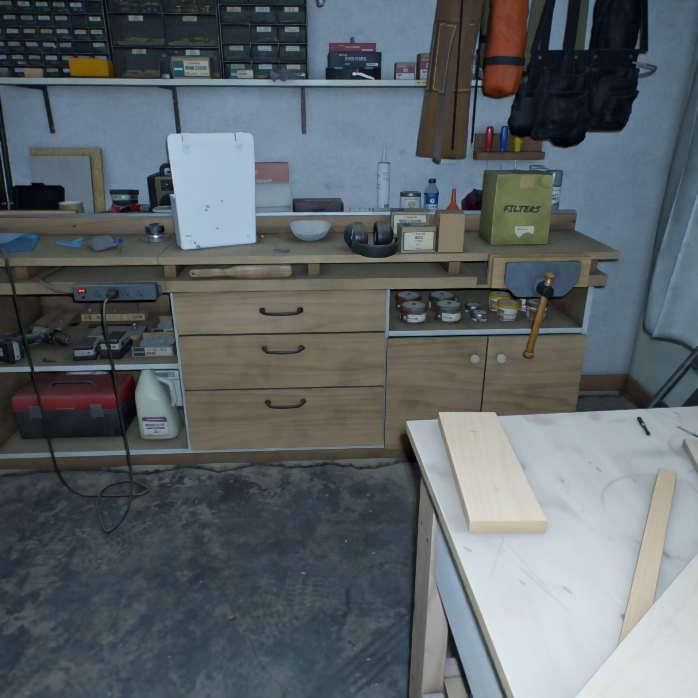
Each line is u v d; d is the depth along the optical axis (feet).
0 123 7.275
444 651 3.179
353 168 7.959
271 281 6.135
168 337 7.299
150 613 5.325
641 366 8.980
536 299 7.141
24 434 7.329
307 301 6.448
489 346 6.769
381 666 4.823
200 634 5.113
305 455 7.540
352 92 7.599
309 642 5.036
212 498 6.872
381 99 7.649
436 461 2.709
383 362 6.776
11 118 7.513
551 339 6.776
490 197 6.243
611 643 1.799
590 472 2.631
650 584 1.968
